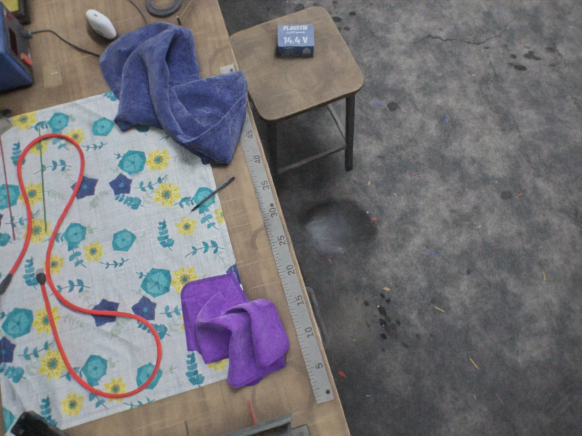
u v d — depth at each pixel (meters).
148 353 0.640
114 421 0.613
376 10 1.854
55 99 0.775
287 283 0.671
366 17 1.843
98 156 0.739
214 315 0.640
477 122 1.686
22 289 0.670
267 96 1.123
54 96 0.777
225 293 0.665
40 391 0.624
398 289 1.488
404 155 1.644
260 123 1.688
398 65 1.768
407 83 1.742
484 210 1.575
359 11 1.853
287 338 0.645
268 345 0.620
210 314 0.637
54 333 0.643
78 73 0.792
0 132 0.746
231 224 0.702
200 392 0.625
